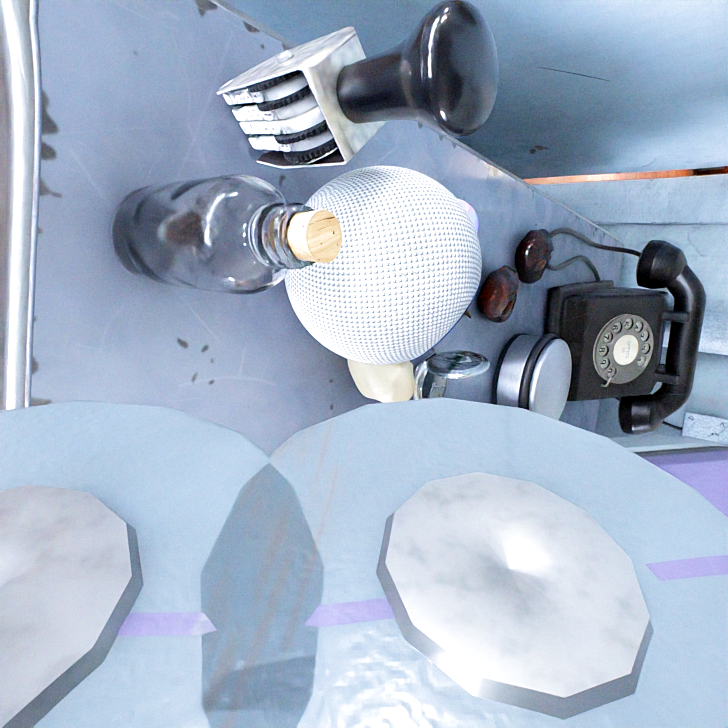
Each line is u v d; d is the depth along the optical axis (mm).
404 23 449
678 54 456
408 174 229
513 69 512
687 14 405
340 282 215
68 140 181
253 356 259
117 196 197
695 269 785
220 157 228
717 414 768
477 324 435
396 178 224
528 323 516
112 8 186
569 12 407
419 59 148
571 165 810
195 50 211
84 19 180
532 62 493
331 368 304
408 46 154
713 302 770
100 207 193
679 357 578
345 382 316
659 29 422
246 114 218
